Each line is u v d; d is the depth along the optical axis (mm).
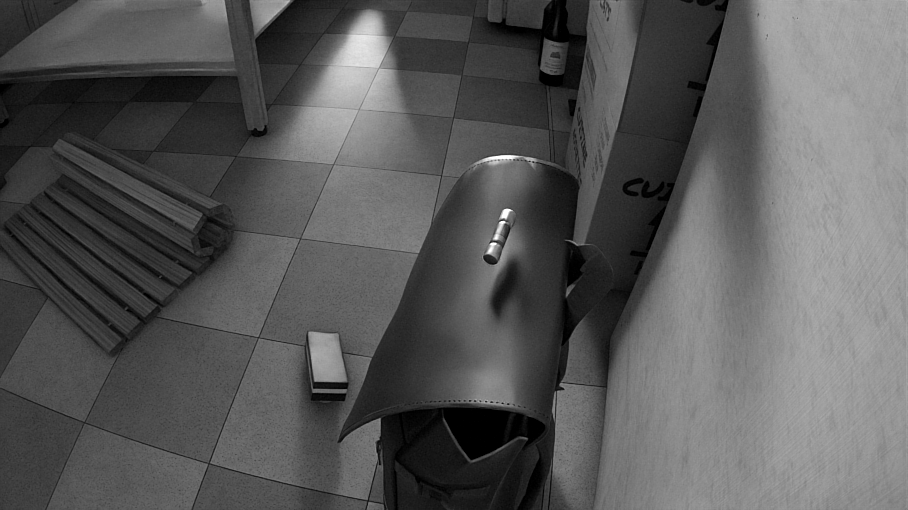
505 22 1895
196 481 763
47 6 1863
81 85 1711
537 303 428
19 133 1519
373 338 950
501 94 1511
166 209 1034
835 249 252
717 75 518
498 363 387
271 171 1285
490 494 453
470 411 843
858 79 227
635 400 660
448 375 396
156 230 1070
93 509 715
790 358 288
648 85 700
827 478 203
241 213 1184
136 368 907
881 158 204
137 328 957
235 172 1288
